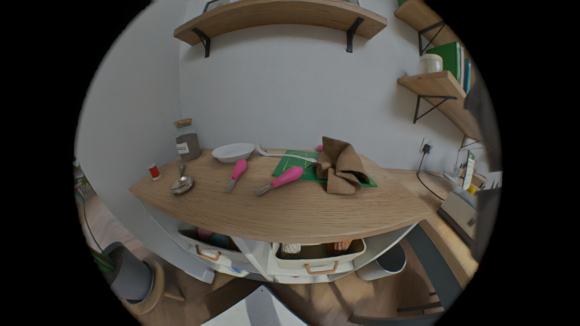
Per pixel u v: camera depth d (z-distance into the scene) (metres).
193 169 0.242
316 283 0.490
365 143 0.393
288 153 0.349
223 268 0.485
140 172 0.185
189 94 0.307
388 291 0.310
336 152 0.251
